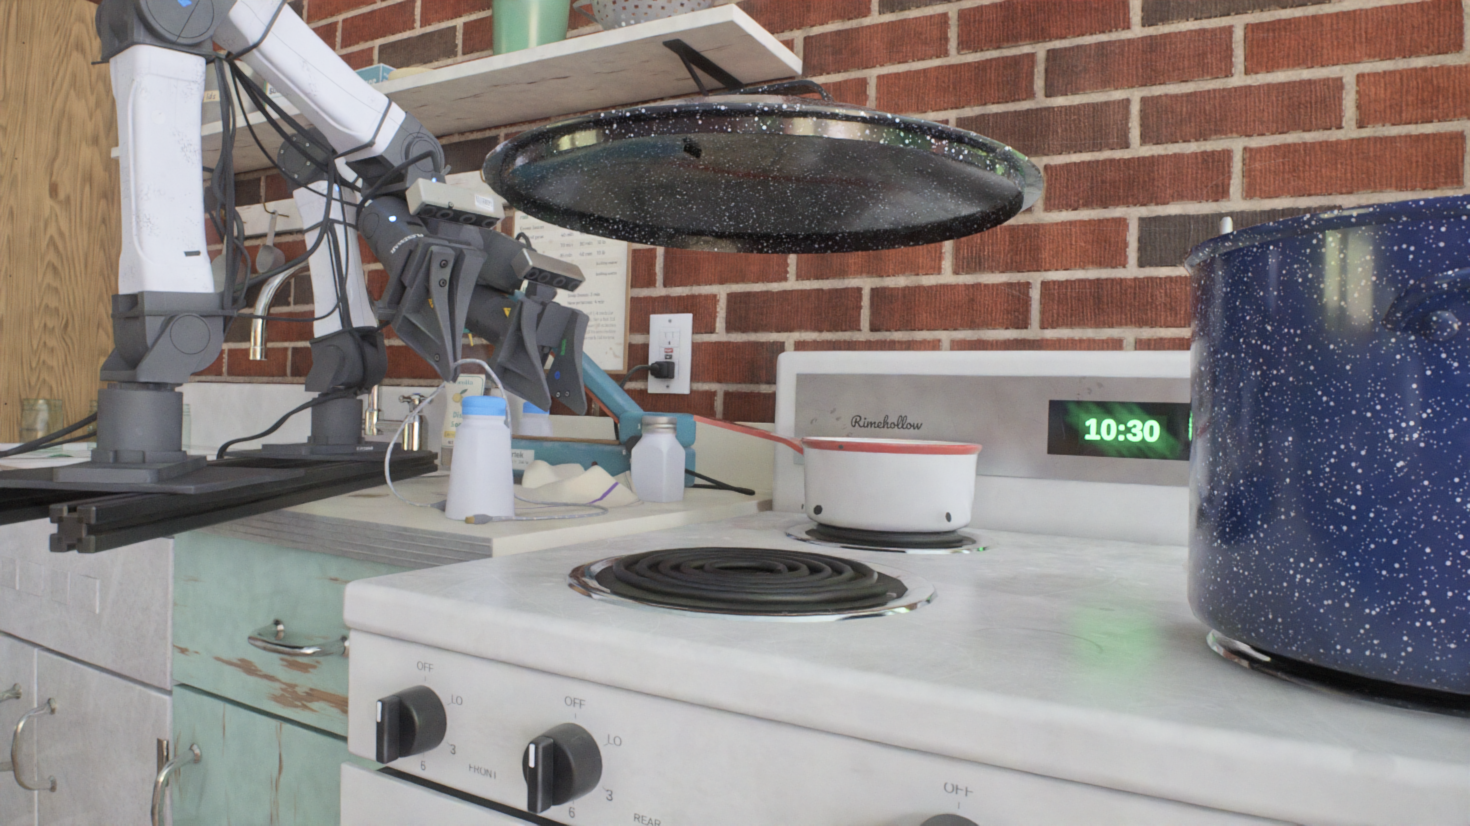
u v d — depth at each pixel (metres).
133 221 0.721
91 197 1.933
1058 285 1.086
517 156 0.523
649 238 0.763
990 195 0.623
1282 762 0.316
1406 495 0.344
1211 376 0.435
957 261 1.146
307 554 0.830
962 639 0.463
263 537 0.836
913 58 1.176
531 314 1.001
